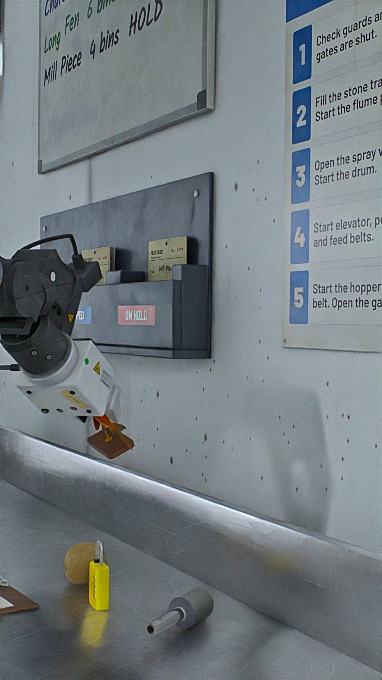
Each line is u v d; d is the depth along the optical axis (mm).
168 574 1039
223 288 1083
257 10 1018
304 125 934
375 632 757
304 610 844
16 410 1747
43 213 1616
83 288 1009
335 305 891
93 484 1272
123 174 1325
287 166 961
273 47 991
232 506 964
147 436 1259
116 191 1347
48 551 1135
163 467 1218
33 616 886
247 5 1036
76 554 980
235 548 948
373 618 759
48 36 1556
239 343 1053
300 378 949
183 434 1170
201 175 1113
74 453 1337
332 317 895
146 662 770
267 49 1001
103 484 1242
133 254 1279
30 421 1678
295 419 957
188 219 1141
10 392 1778
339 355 893
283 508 977
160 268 1185
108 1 1338
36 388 972
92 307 1281
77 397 969
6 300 845
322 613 820
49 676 737
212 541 989
